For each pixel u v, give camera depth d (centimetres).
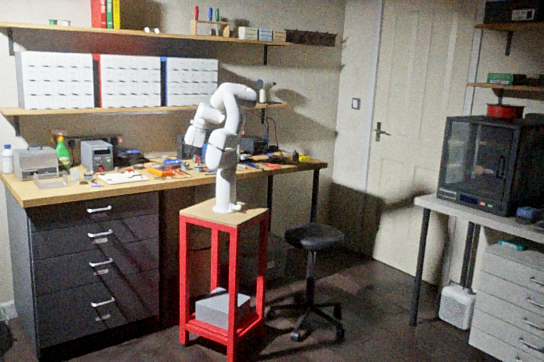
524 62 270.8
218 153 222.2
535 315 226.0
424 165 330.9
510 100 279.2
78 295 231.9
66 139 266.4
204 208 241.3
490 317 244.3
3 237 261.0
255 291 315.5
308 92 369.0
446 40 308.4
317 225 280.5
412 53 330.3
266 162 303.7
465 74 300.0
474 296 274.9
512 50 275.4
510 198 236.0
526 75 270.6
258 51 333.9
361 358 248.6
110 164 262.1
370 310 297.6
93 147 254.8
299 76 360.4
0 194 255.7
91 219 227.8
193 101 292.0
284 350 252.5
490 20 261.5
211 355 245.6
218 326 243.7
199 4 300.4
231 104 220.7
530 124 236.5
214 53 313.8
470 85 271.4
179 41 297.7
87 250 230.6
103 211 230.5
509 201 236.1
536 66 265.9
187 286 244.7
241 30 307.5
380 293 320.4
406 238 350.1
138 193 240.3
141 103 272.7
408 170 342.1
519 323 232.6
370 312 295.2
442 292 284.6
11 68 246.3
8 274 266.6
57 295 225.8
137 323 261.2
